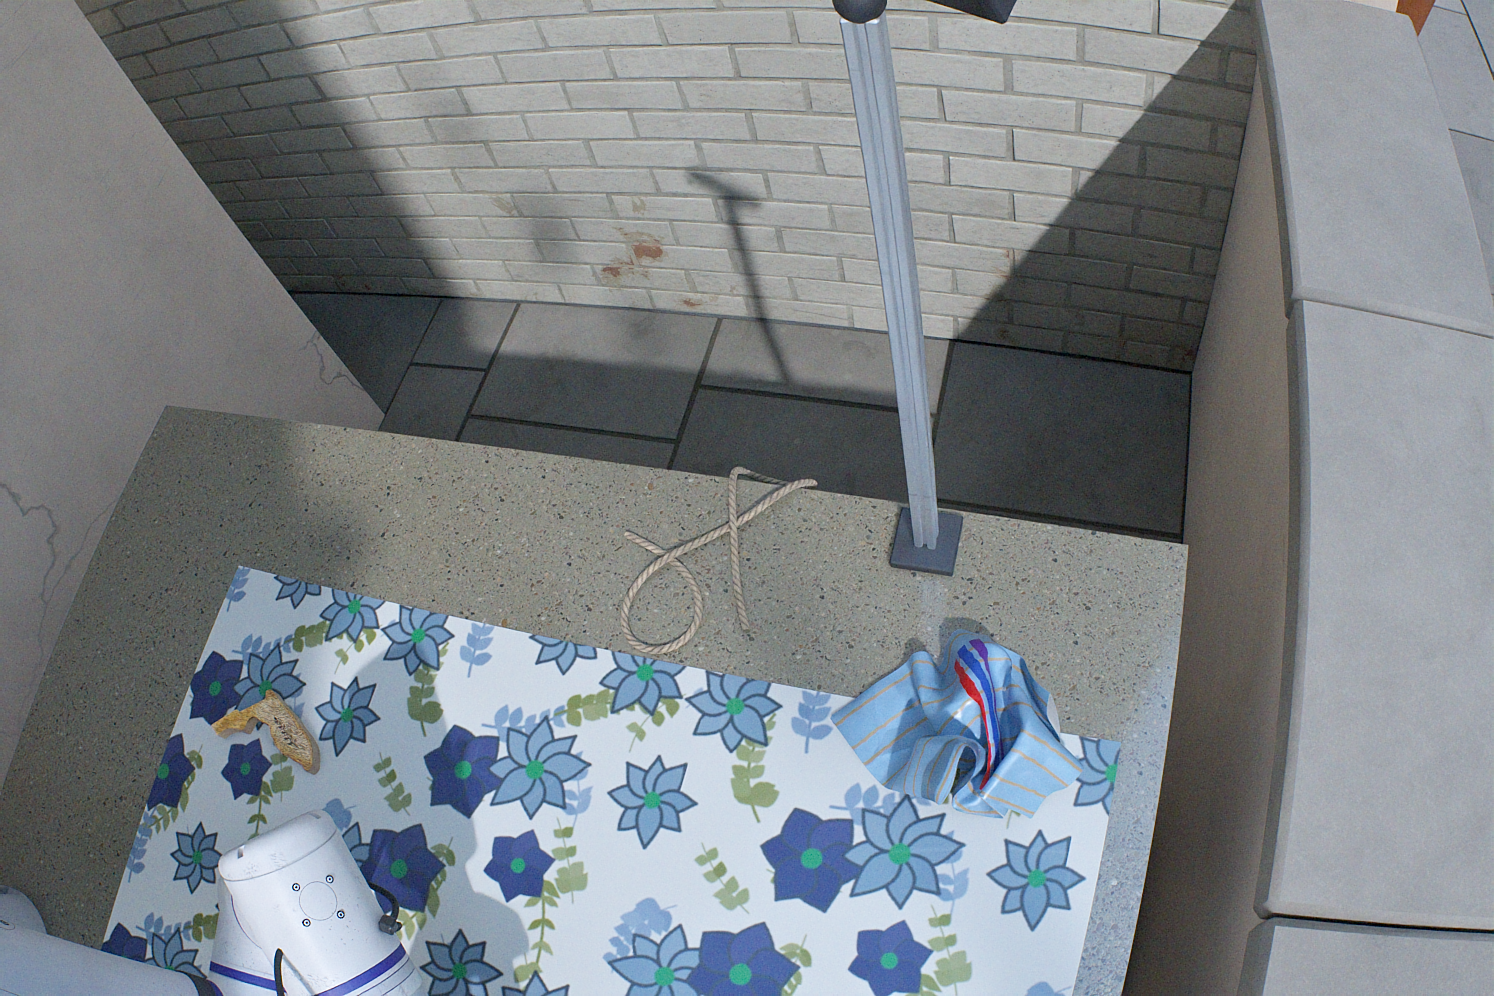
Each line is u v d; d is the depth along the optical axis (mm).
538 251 2248
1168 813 1411
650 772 935
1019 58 1452
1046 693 845
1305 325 897
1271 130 1064
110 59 1381
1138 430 1953
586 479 1102
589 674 993
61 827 1030
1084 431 1976
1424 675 720
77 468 1510
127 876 982
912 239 632
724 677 965
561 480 1108
